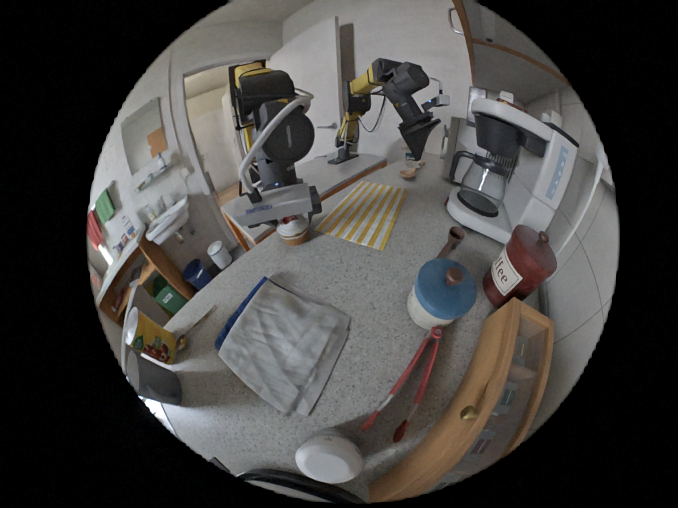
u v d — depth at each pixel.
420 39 0.393
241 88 0.105
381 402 0.122
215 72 0.997
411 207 0.409
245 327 0.176
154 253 0.641
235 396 0.106
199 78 0.858
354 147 1.252
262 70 0.130
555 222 0.177
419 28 0.324
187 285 1.041
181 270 1.058
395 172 0.600
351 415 0.111
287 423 0.094
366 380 0.146
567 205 0.129
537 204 0.183
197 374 0.108
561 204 0.154
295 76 0.867
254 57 0.692
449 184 0.530
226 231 1.445
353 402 0.124
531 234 0.147
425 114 0.277
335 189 0.586
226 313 0.203
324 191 0.539
